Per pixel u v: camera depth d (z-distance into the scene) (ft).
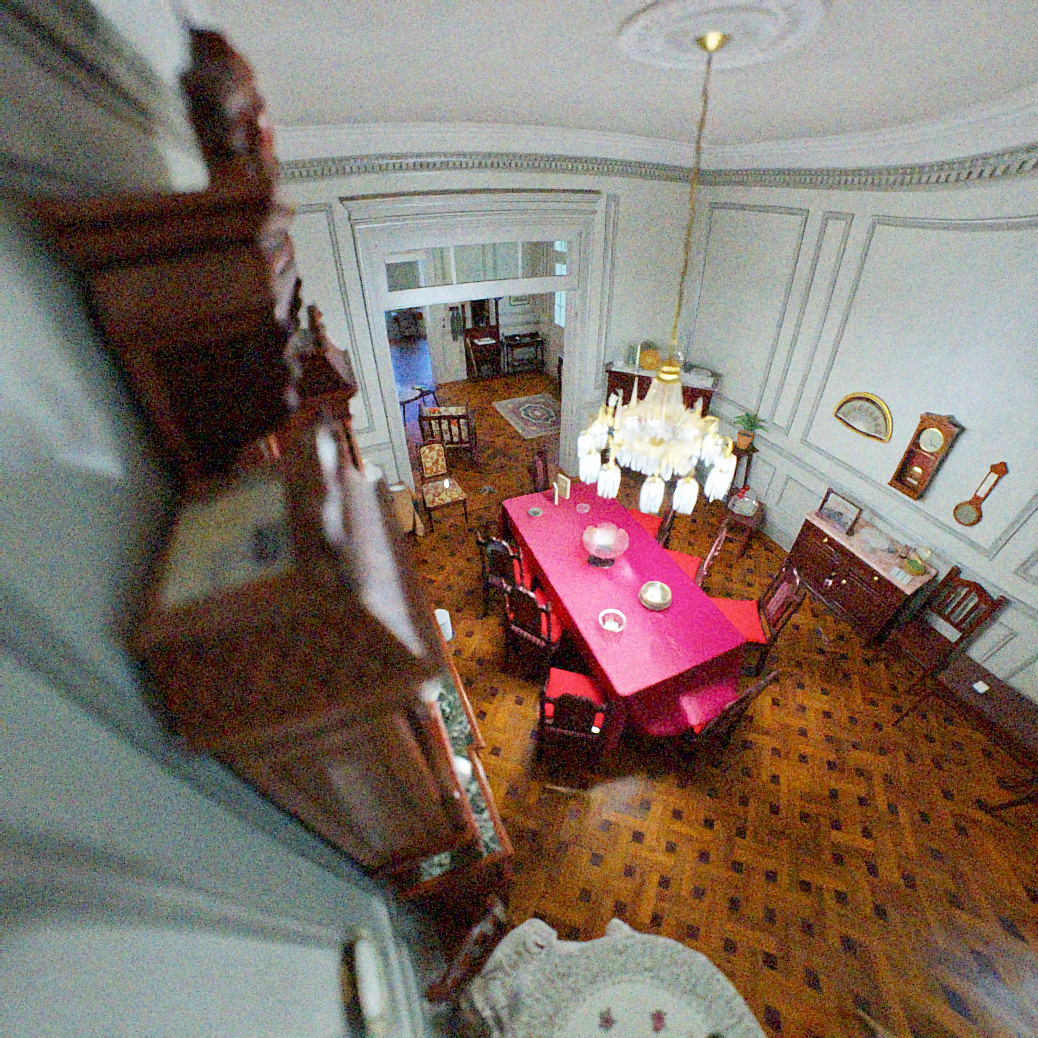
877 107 6.945
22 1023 1.118
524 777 9.638
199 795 2.167
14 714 1.251
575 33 4.724
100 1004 1.280
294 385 5.672
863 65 5.315
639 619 10.216
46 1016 1.161
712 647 9.479
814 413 13.231
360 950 3.294
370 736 2.767
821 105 7.026
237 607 2.006
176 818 1.889
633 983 4.902
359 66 5.559
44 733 1.334
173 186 4.106
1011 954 6.479
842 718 10.222
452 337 28.262
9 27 2.197
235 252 2.274
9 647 1.281
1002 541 8.797
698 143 5.373
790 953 6.497
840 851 7.733
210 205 1.993
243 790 2.667
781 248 12.488
